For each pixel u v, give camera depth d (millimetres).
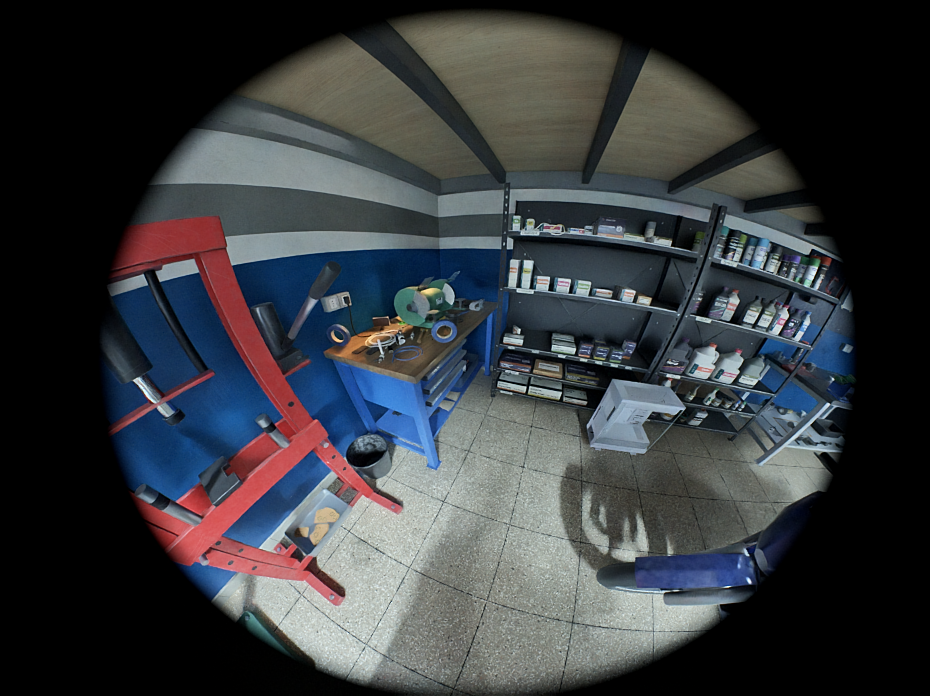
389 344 979
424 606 540
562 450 1330
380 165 824
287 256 646
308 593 492
